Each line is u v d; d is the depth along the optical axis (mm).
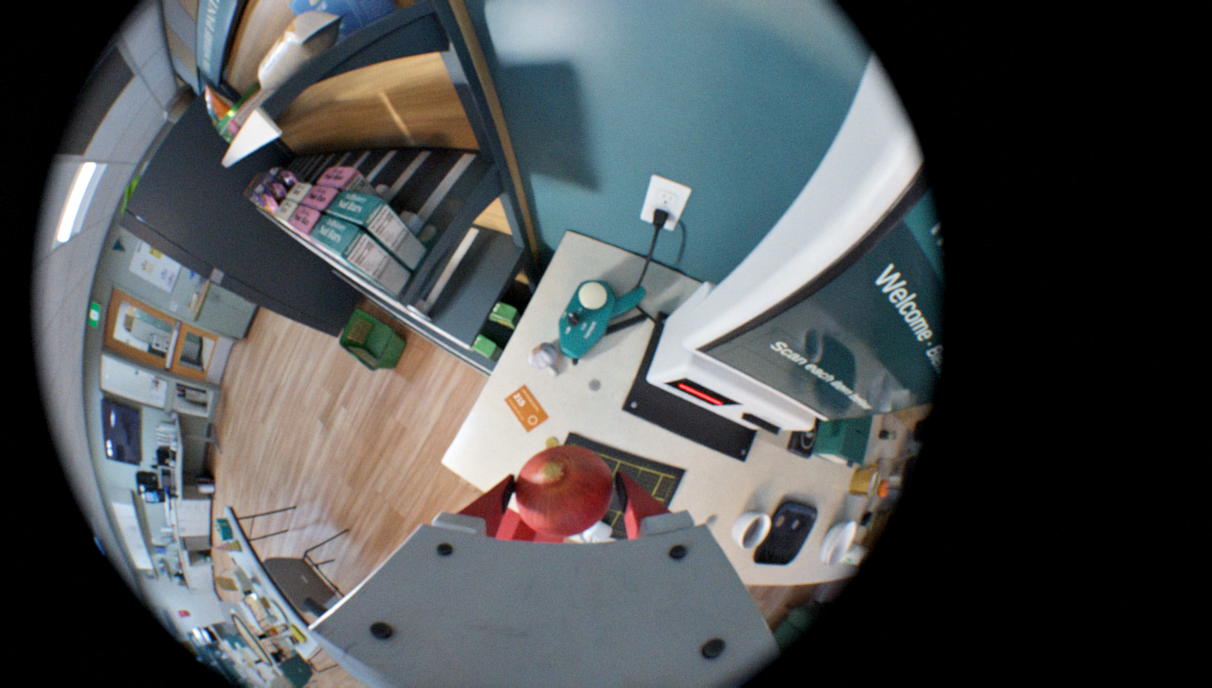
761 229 252
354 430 1556
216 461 1958
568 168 431
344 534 1243
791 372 131
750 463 277
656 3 105
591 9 151
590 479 123
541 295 564
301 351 2000
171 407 1534
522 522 1039
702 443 336
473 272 710
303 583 580
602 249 561
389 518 1244
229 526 708
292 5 132
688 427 359
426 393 1518
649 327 467
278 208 413
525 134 405
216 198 732
